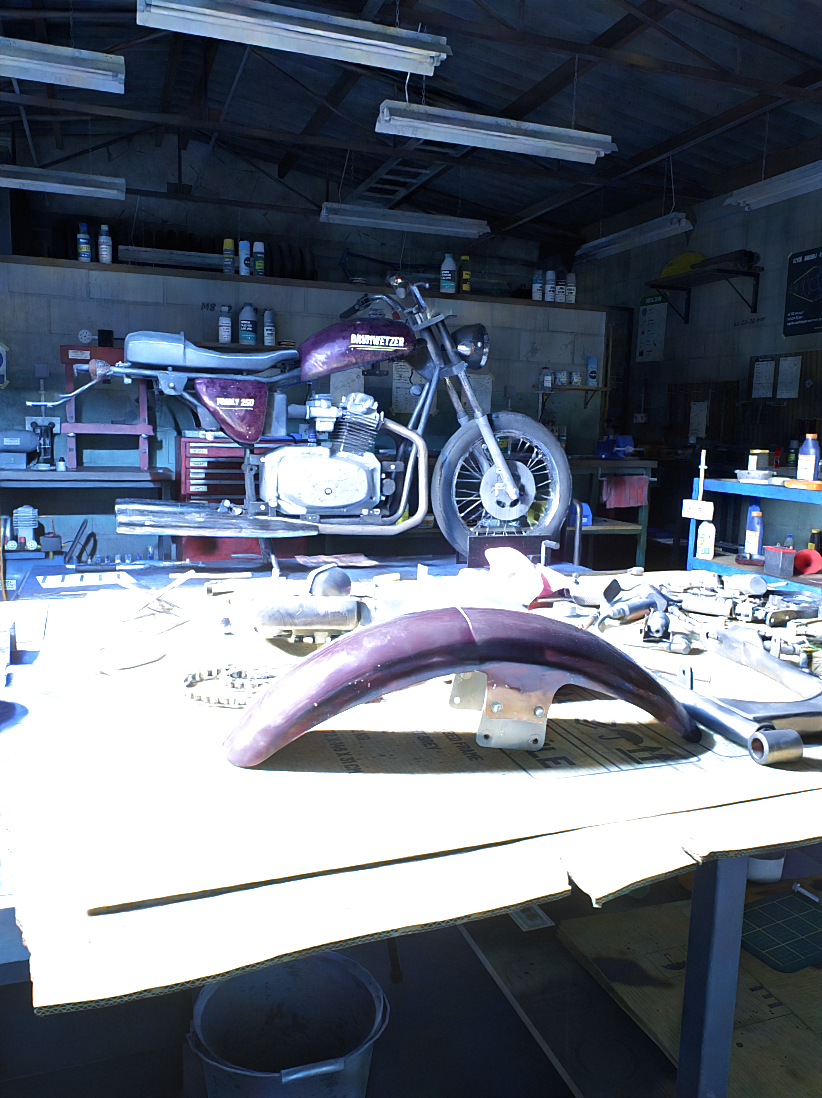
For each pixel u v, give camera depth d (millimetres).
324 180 8963
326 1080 1116
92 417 4717
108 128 8083
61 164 8123
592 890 655
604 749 926
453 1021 1553
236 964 564
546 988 1375
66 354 4327
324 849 692
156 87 7181
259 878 645
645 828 746
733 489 4011
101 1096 1333
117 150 8266
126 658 1209
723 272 6432
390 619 926
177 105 7704
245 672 1157
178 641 1325
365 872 666
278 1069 1344
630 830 742
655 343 7792
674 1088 1173
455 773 851
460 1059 1460
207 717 991
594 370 5607
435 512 3331
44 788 791
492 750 914
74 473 4216
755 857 1796
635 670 933
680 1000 1325
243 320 4809
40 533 4716
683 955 1440
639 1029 1287
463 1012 1577
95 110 5458
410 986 1646
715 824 763
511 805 782
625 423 8248
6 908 619
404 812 762
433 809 770
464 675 1000
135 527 2737
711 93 5770
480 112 6310
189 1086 1384
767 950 1448
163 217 8492
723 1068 928
